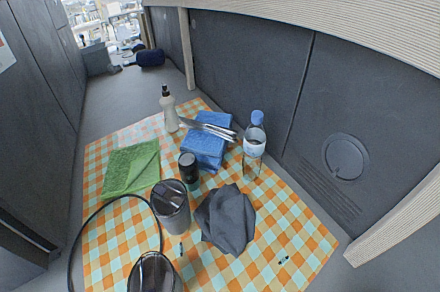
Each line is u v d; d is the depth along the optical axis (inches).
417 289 10.41
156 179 20.01
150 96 35.50
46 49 20.30
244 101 22.18
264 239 15.23
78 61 37.01
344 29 8.20
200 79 32.48
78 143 25.91
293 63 13.70
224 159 22.32
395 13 5.84
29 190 10.72
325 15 8.82
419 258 12.00
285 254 14.16
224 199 17.66
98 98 36.89
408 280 11.06
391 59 7.54
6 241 8.20
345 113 11.15
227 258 14.29
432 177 6.45
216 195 17.39
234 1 15.09
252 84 19.55
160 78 42.01
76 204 18.10
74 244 14.67
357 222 12.65
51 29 23.70
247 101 21.60
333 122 12.26
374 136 9.74
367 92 9.34
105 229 16.11
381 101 8.74
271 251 14.45
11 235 8.76
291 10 10.62
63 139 19.26
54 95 19.93
